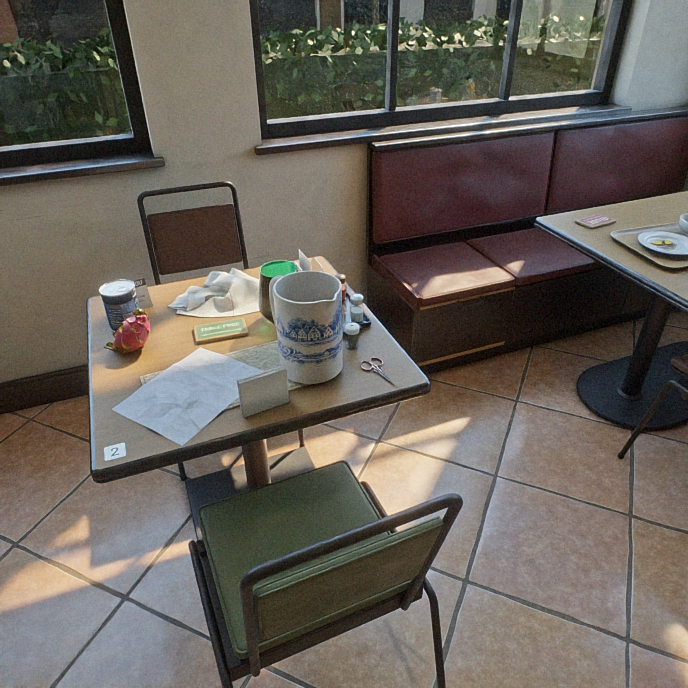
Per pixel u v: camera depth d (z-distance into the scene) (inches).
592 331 108.78
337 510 50.80
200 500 73.93
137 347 54.15
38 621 61.27
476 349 97.00
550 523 71.57
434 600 46.08
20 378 88.79
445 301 88.11
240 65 76.93
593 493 75.55
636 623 60.53
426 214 96.82
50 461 81.27
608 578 65.05
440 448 82.87
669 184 115.46
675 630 59.83
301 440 82.38
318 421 47.55
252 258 93.02
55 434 85.98
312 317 45.81
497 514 72.83
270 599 30.79
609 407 88.68
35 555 68.30
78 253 82.03
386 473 78.89
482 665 57.09
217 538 48.59
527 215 105.56
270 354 54.12
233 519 50.18
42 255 80.27
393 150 89.65
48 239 79.44
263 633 35.05
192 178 82.53
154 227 77.14
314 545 29.23
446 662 57.38
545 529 70.81
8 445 84.06
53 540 70.00
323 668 57.00
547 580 64.93
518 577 65.29
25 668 57.11
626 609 61.95
